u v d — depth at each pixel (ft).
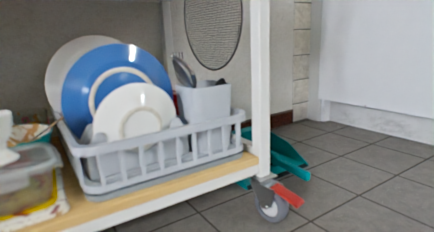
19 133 1.887
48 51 2.399
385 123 3.529
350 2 3.414
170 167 1.592
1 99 2.292
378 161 2.816
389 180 2.455
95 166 1.509
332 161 2.861
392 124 3.462
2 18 2.198
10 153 1.313
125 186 1.555
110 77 1.676
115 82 1.696
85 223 1.366
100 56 1.666
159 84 1.873
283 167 2.629
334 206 2.126
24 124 1.899
